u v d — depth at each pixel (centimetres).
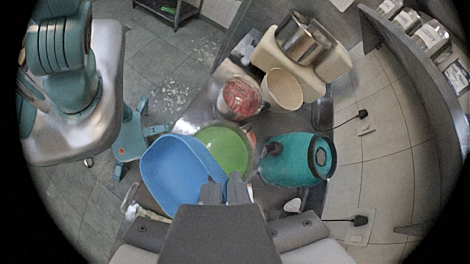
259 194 38.4
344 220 23.0
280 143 37.2
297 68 53.7
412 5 19.9
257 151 45.7
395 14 22.4
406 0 21.1
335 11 59.0
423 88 14.0
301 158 30.2
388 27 22.0
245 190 8.8
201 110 43.6
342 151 45.6
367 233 13.6
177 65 139.5
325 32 45.5
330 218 29.4
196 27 178.7
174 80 130.7
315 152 31.5
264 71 60.9
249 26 90.8
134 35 127.0
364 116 41.6
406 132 22.2
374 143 33.3
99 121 17.0
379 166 26.6
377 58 47.4
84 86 12.2
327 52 52.5
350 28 61.5
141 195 23.5
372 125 36.8
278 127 54.5
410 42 14.0
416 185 10.2
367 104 44.9
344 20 60.1
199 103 44.4
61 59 5.6
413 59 14.4
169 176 14.5
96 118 16.5
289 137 38.5
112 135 19.8
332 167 31.0
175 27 150.0
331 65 49.7
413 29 15.5
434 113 9.6
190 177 14.5
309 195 43.2
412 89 24.3
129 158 63.2
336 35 69.7
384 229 10.4
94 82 15.1
